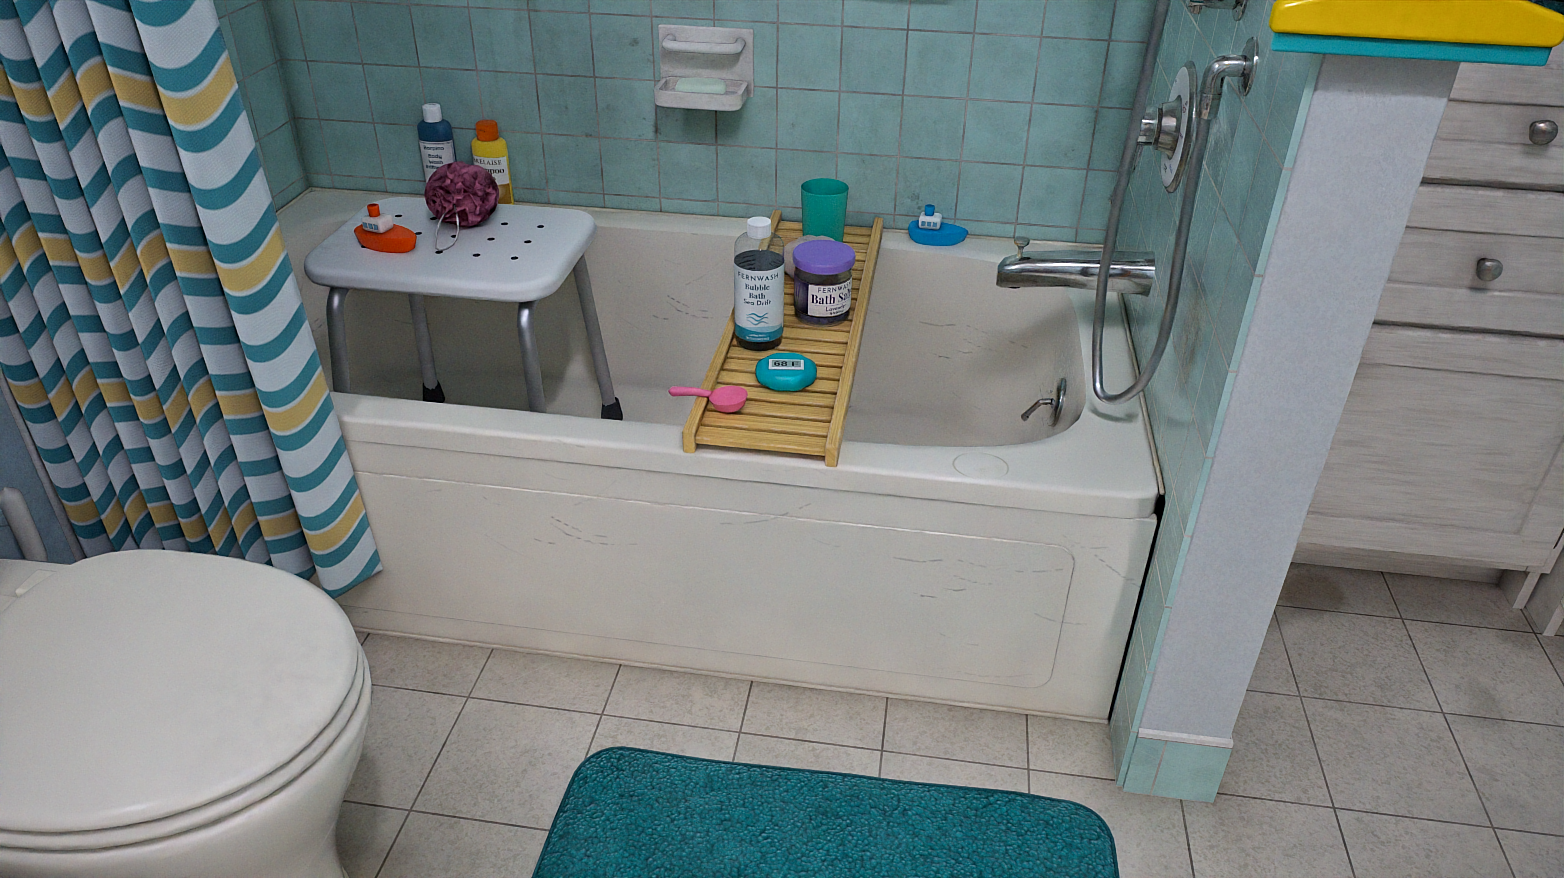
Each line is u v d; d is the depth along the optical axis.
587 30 1.929
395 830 1.440
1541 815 1.480
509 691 1.641
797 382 1.519
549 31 1.940
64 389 1.459
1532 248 1.465
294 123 2.105
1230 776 1.528
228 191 1.271
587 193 2.097
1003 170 1.953
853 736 1.579
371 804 1.473
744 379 1.560
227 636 1.117
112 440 1.498
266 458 1.499
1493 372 1.560
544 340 2.192
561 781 1.508
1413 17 0.913
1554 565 1.748
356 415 1.516
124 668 1.078
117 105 1.225
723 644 1.635
